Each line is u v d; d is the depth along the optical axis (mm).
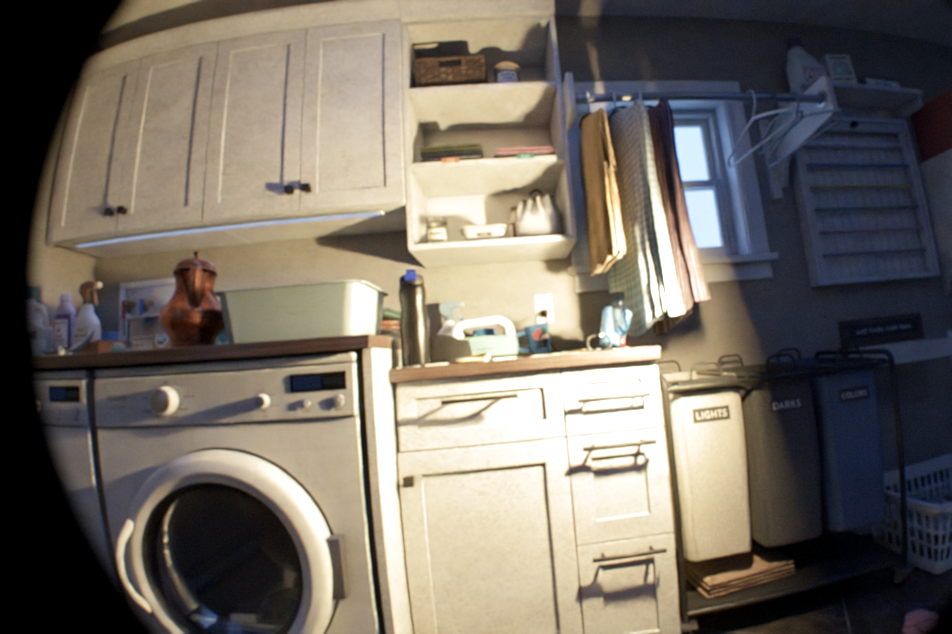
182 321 981
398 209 1531
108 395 932
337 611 920
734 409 1347
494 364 1131
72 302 1532
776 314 1851
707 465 1315
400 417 1123
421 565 1080
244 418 953
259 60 1506
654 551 1089
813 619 1241
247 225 1485
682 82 1938
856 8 1922
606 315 1347
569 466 1144
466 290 1775
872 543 1435
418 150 1690
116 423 926
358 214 1506
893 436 1822
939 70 2101
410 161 1514
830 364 1384
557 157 1546
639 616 1106
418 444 1118
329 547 908
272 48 1515
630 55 1957
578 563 1108
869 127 1943
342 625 916
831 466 1354
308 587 877
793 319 1854
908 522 1420
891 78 2059
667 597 1109
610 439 1152
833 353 1648
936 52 2118
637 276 1355
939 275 1936
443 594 1082
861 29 2081
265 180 1453
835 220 1914
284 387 969
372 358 997
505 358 1168
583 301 1802
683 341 1809
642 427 1161
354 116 1502
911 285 1917
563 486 1129
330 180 1468
